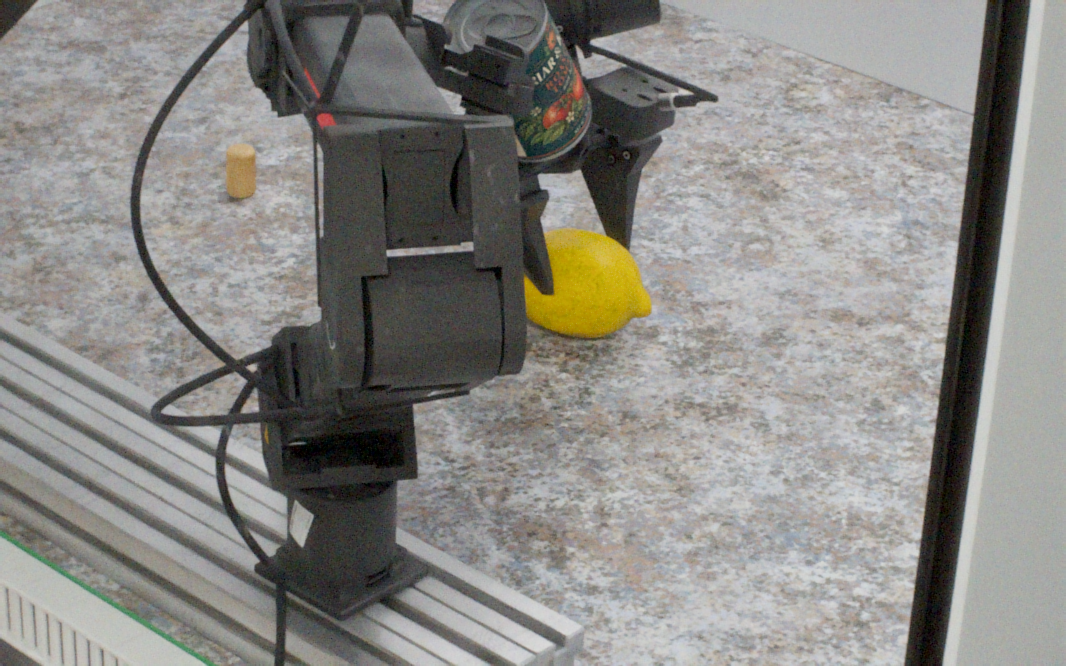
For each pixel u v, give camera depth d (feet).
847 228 6.920
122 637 5.215
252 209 6.856
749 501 5.745
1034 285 3.685
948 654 3.904
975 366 3.707
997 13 3.497
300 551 5.078
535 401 6.073
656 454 5.897
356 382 4.176
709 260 6.724
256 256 6.630
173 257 6.605
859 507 5.743
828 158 7.291
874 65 7.772
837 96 7.664
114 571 5.342
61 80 7.521
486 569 5.471
